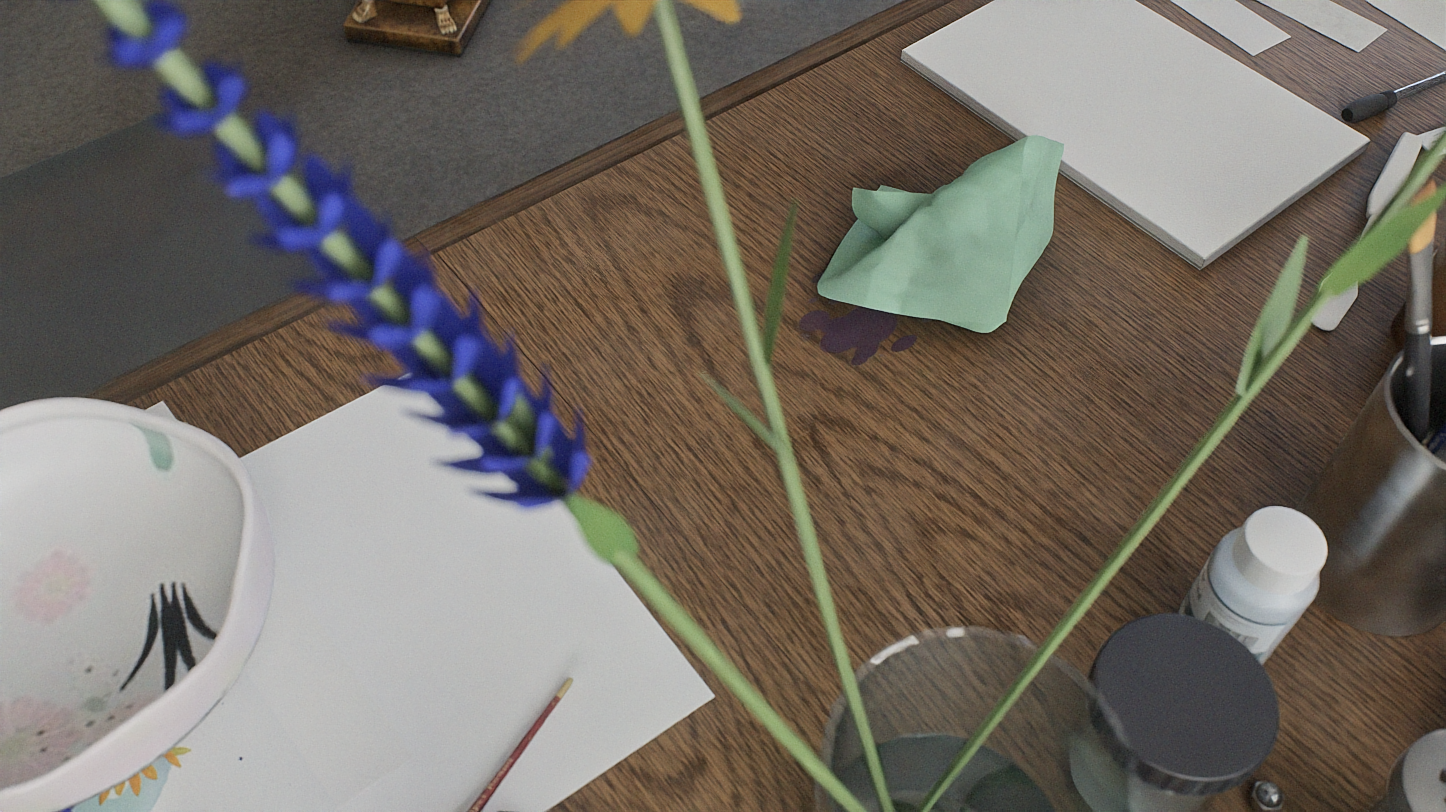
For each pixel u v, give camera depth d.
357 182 1.828
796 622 0.550
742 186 0.718
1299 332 0.308
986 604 0.556
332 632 0.545
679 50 0.274
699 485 0.593
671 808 0.499
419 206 1.798
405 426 0.612
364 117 1.915
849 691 0.364
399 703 0.525
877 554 0.571
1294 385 0.633
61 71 1.976
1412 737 0.520
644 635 0.545
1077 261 0.685
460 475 0.595
